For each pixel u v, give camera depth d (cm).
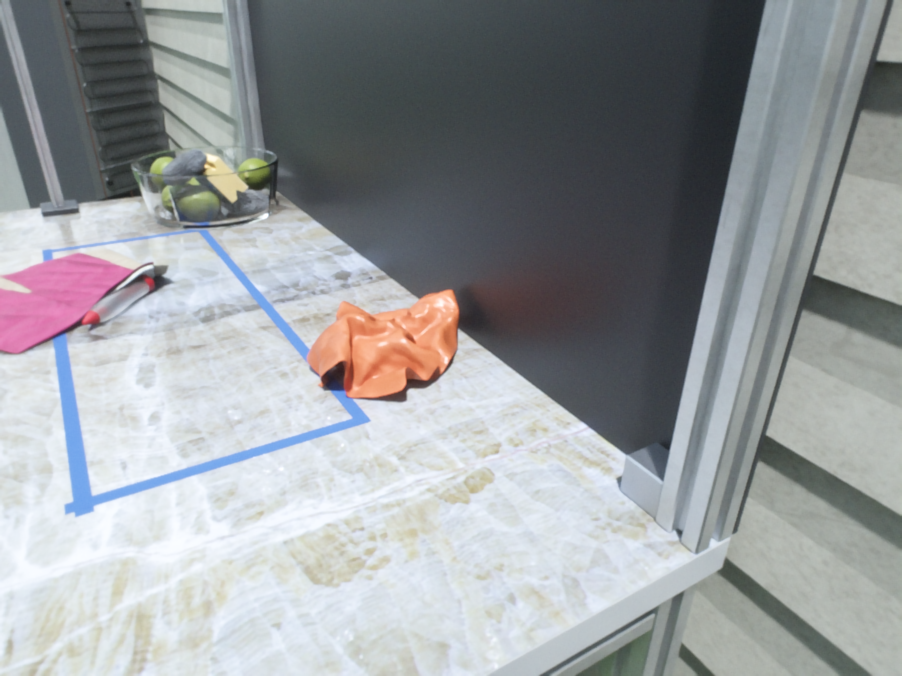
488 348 72.4
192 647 38.8
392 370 64.7
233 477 52.8
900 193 42.9
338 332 63.5
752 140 34.8
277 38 110.5
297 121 111.4
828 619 54.5
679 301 46.9
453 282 76.0
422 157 75.5
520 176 60.0
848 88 32.6
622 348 53.3
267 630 39.9
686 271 45.7
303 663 38.0
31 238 104.9
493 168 63.5
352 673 37.4
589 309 55.8
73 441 56.7
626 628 47.6
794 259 36.9
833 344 49.3
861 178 44.9
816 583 55.0
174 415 60.6
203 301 83.7
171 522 48.1
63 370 67.6
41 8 276.1
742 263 38.1
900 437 46.3
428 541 46.7
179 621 40.4
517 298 65.1
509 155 60.7
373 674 37.4
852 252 46.1
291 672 37.5
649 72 44.6
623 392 54.5
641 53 44.8
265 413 61.0
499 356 70.7
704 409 43.0
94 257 95.3
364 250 98.1
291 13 102.0
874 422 47.7
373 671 37.6
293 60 106.1
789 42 32.6
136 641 39.1
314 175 110.1
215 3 191.3
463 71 64.2
